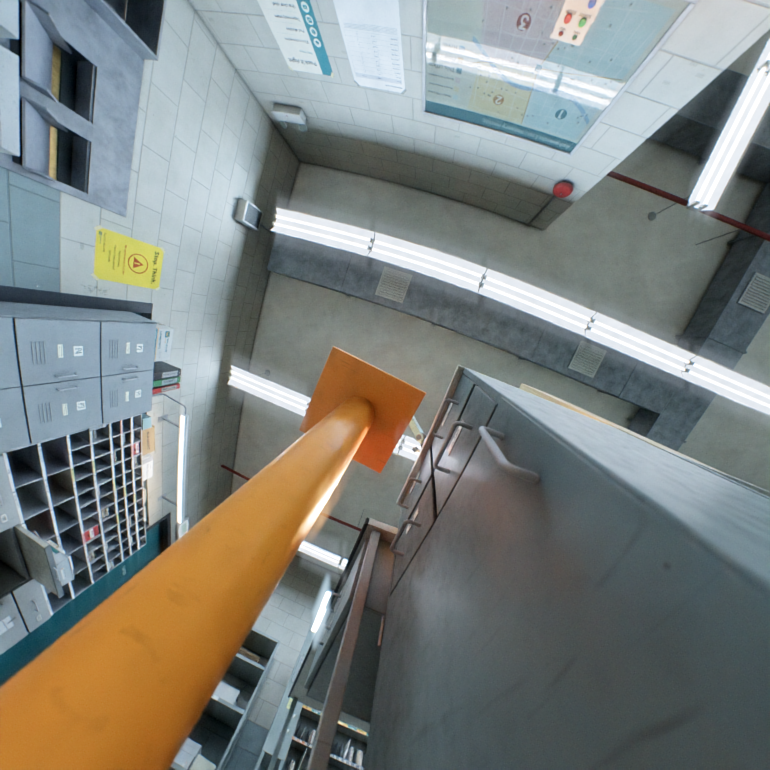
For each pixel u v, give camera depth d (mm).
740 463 2694
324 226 2470
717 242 2243
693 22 758
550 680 123
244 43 1456
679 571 92
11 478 1209
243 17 1287
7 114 693
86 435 1592
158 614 147
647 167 2217
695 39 796
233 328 2997
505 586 198
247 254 2716
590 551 137
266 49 1465
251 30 1357
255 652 2819
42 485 1402
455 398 715
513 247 2673
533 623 153
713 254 2277
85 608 2193
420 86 1446
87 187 1237
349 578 784
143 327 1627
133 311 1770
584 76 1071
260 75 1693
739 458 2684
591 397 2887
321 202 2919
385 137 2025
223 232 2282
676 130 1941
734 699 63
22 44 822
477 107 1461
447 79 1343
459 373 750
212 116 1699
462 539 317
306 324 3328
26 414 1145
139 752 103
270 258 2844
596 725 94
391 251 2421
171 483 2806
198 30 1366
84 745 92
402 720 248
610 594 115
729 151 1669
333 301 3194
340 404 745
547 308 2282
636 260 2450
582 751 94
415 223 2801
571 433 245
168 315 2078
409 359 3200
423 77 1370
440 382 3197
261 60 1559
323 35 1287
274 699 2473
